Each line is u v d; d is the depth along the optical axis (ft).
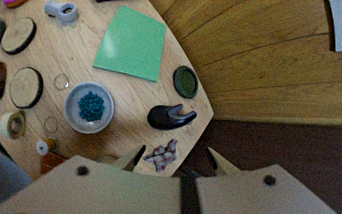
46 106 0.373
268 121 0.925
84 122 0.513
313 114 0.395
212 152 0.296
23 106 0.235
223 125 1.407
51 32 0.315
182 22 0.896
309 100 0.401
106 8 0.542
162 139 0.922
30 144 0.274
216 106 1.475
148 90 0.838
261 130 0.911
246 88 0.938
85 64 0.530
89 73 0.555
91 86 0.510
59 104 0.435
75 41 0.456
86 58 0.529
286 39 0.353
